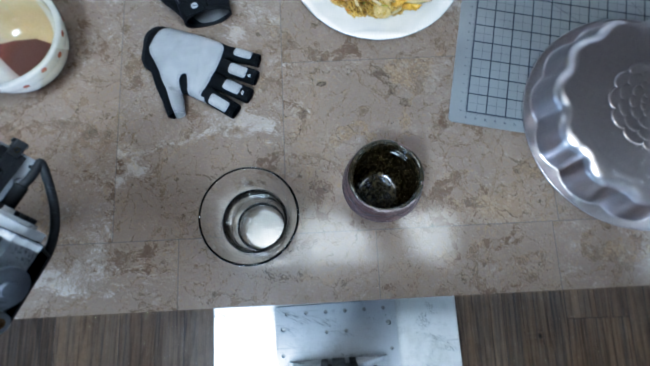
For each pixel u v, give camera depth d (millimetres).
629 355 1288
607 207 569
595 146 543
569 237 569
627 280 559
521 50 619
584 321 1306
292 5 632
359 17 621
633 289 1327
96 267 554
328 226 568
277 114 598
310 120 597
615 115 552
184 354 1274
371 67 614
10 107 595
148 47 582
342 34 623
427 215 572
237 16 627
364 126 596
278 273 555
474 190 580
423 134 595
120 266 554
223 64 586
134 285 550
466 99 603
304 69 612
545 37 623
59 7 626
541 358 1284
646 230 567
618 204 554
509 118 598
